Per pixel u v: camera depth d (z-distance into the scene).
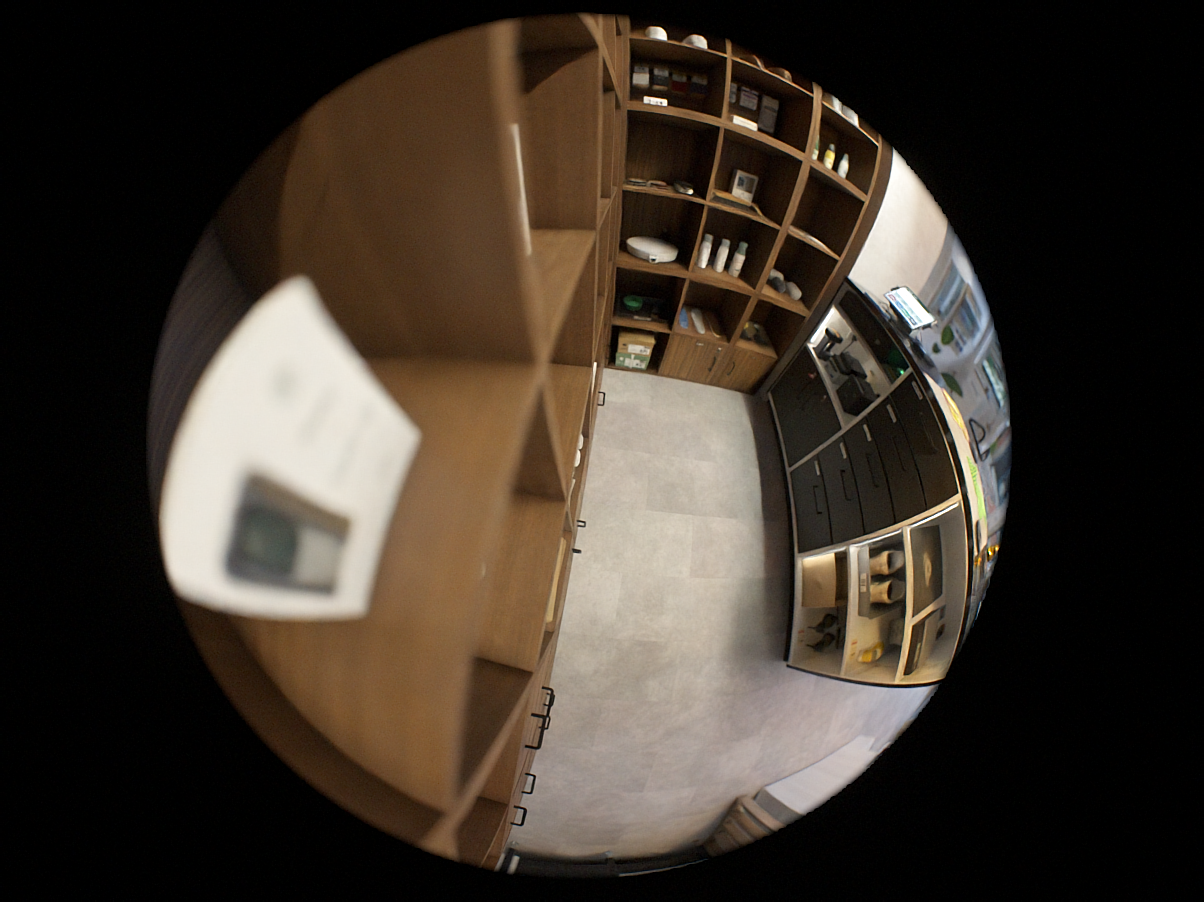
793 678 0.697
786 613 0.884
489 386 0.172
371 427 0.111
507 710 0.199
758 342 1.225
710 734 0.627
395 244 0.098
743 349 1.227
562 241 0.307
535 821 0.351
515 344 0.166
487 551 0.127
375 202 0.072
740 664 0.797
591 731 0.693
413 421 0.160
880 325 0.527
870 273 0.530
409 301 0.136
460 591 0.112
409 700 0.078
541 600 0.396
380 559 0.116
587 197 0.287
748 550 1.062
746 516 1.145
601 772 0.565
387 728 0.065
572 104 0.150
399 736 0.064
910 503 0.371
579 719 0.726
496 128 0.050
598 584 1.031
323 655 0.080
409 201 0.077
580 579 1.042
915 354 0.378
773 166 0.494
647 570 1.053
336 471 0.089
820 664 0.555
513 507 0.475
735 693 0.724
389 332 0.163
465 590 0.112
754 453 1.311
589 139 0.201
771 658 0.783
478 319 0.149
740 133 0.345
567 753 0.629
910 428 0.399
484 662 0.327
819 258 0.713
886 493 0.487
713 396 1.501
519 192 0.083
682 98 0.373
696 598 0.978
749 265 0.924
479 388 0.172
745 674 0.766
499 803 0.164
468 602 0.109
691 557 1.069
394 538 0.123
